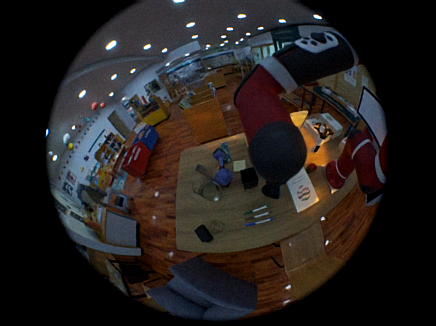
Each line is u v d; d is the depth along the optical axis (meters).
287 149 0.094
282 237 0.295
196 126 1.695
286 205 0.393
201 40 2.845
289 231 0.300
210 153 0.776
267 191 0.448
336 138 0.446
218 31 2.062
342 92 0.824
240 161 0.642
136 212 1.385
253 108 0.132
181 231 0.453
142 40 0.820
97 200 1.744
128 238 0.780
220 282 0.276
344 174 0.219
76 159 1.127
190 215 0.513
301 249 0.302
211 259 0.725
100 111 2.634
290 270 0.203
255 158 0.125
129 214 1.377
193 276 0.286
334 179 0.295
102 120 2.859
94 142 2.337
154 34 0.858
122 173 2.446
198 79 8.235
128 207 1.505
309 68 0.072
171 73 7.222
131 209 1.455
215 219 0.466
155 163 2.124
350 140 0.148
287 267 0.241
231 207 0.488
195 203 0.557
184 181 0.682
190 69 7.441
